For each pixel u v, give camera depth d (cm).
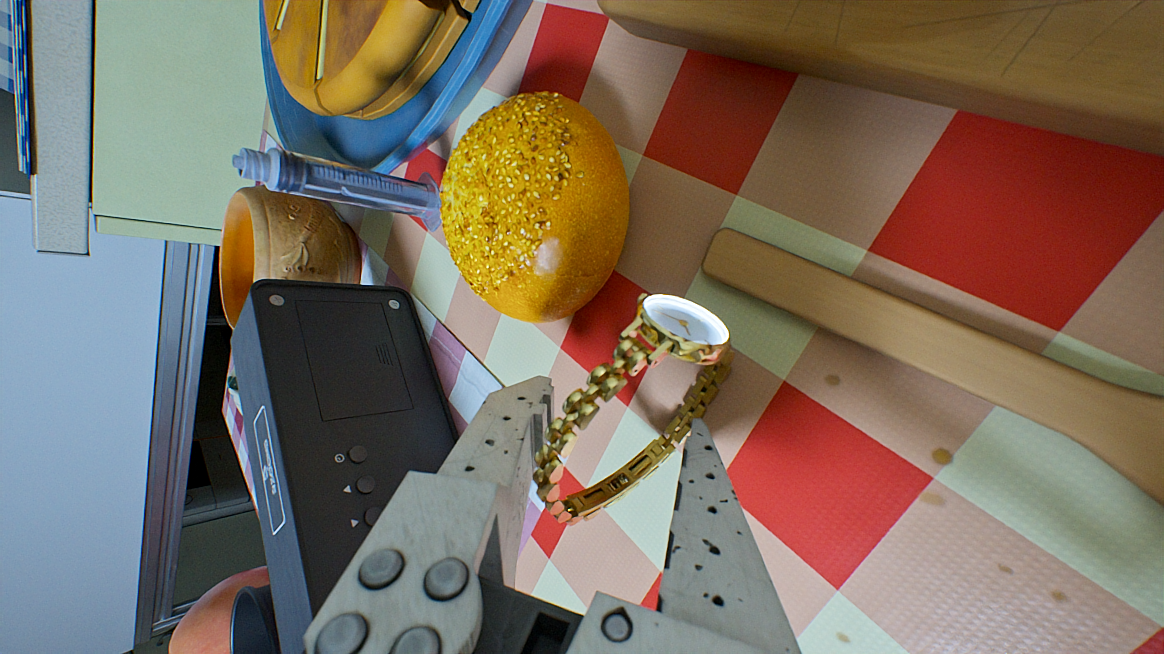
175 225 52.9
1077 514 8.5
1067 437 8.6
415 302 23.9
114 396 85.2
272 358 18.1
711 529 9.0
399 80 22.9
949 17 8.3
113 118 45.4
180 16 44.7
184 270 82.5
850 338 10.6
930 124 9.9
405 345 22.3
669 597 7.7
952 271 9.7
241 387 19.8
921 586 10.1
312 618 14.5
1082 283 8.4
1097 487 8.3
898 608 10.3
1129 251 8.1
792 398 11.8
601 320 15.9
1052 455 8.7
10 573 89.6
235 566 208.1
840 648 11.1
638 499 15.0
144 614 113.8
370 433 18.9
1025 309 8.9
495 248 14.3
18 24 40.3
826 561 11.3
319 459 17.2
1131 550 8.1
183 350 90.0
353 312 21.5
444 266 22.3
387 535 7.5
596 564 16.2
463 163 15.0
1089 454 8.4
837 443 11.1
